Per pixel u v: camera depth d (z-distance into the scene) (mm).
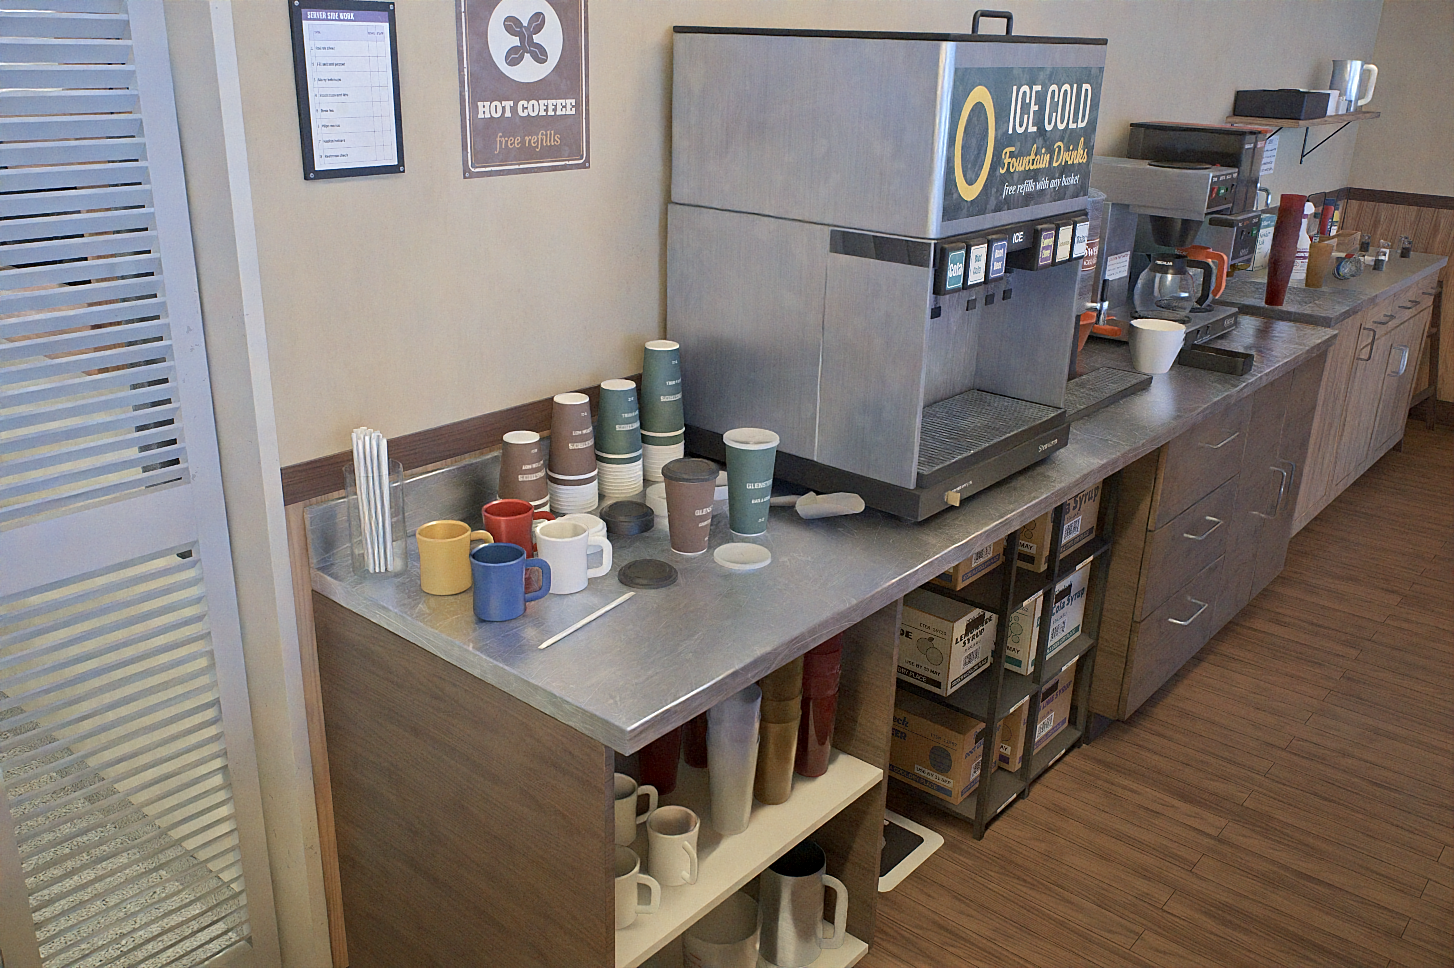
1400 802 2966
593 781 1564
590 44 2097
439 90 1888
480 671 1670
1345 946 2485
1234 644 3725
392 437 1982
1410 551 4454
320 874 2083
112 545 1778
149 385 1860
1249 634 3791
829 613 1807
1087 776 3034
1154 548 2931
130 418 1758
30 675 1741
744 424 2305
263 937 2164
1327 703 3405
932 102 1885
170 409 1799
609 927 1635
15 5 1532
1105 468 2503
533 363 2177
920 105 1900
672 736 2235
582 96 2109
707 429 2373
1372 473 5262
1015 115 2048
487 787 1733
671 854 1823
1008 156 2064
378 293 1894
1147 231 3789
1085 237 2345
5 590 1678
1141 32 3768
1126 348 3422
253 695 2020
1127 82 3779
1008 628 2601
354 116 1777
